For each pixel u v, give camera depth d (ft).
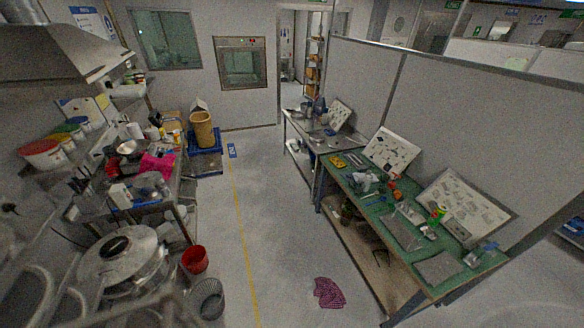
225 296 5.693
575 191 3.126
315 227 7.650
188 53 20.029
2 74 3.162
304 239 7.226
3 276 1.843
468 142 4.410
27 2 3.630
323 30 16.742
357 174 5.838
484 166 4.210
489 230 3.959
